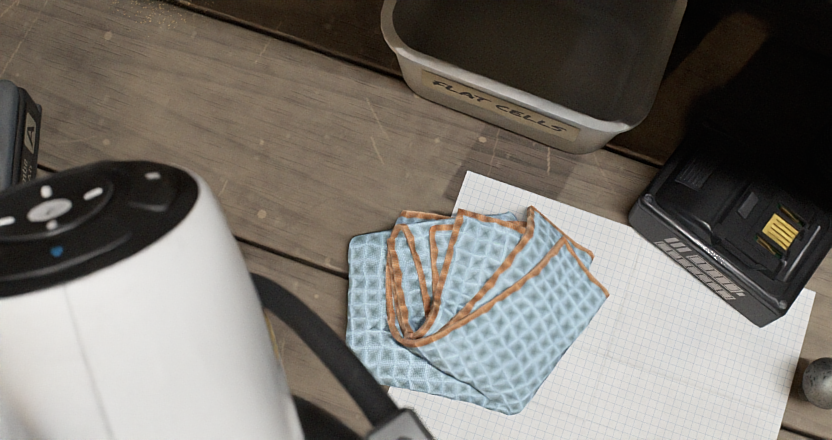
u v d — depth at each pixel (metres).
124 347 0.235
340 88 0.774
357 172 0.759
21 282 0.238
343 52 0.781
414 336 0.686
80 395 0.229
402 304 0.704
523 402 0.705
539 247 0.713
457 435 0.714
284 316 0.299
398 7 0.708
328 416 0.272
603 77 0.780
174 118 0.764
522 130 0.753
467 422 0.716
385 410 0.260
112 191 0.266
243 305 0.265
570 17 0.791
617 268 0.746
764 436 0.720
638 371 0.729
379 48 0.783
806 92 0.787
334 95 0.772
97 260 0.241
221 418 0.234
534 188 0.760
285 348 0.726
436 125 0.769
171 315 0.242
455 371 0.691
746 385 0.728
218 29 0.783
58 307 0.235
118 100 0.766
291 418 0.261
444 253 0.710
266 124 0.765
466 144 0.767
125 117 0.763
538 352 0.699
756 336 0.737
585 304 0.720
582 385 0.725
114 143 0.758
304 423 0.260
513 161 0.765
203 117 0.765
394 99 0.773
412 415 0.253
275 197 0.752
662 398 0.724
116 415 0.228
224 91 0.770
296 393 0.718
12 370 0.235
